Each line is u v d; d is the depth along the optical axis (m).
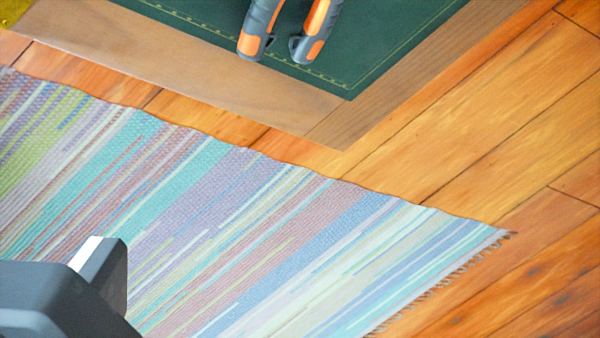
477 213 2.788
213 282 2.698
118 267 0.253
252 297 2.817
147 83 2.037
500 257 3.027
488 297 3.222
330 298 2.940
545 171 2.707
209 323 2.869
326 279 2.846
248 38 0.797
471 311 3.270
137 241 2.456
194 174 2.305
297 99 0.916
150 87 2.049
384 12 0.854
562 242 3.057
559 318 3.499
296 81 0.896
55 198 2.242
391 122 2.355
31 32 0.771
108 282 0.239
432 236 2.811
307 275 2.800
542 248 3.053
